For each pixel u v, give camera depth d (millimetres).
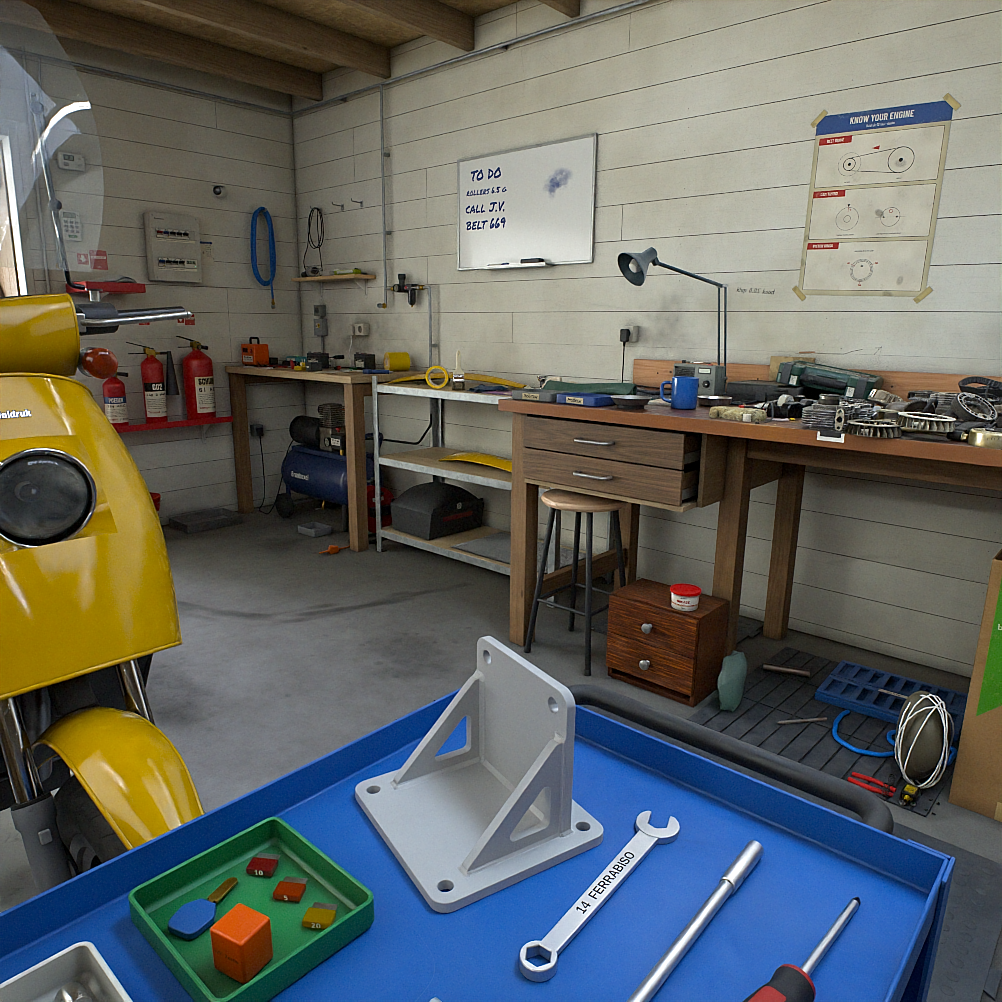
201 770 1913
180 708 2222
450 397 3261
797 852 532
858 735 2099
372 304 4201
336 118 4143
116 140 3714
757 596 2924
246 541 3949
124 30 3370
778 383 2554
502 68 3319
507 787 594
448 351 3854
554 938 447
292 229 4542
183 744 2031
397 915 472
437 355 3915
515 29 3236
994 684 1692
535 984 422
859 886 499
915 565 2512
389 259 4049
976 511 2360
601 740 667
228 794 1816
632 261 2529
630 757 648
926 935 456
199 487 4366
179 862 511
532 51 3197
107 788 791
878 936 456
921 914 436
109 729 857
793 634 2813
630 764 641
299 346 4717
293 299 4629
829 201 2499
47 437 927
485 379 3441
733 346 2818
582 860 524
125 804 780
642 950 447
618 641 2390
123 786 792
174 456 4222
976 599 2402
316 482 4192
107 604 902
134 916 451
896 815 1755
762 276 2698
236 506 4569
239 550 3791
